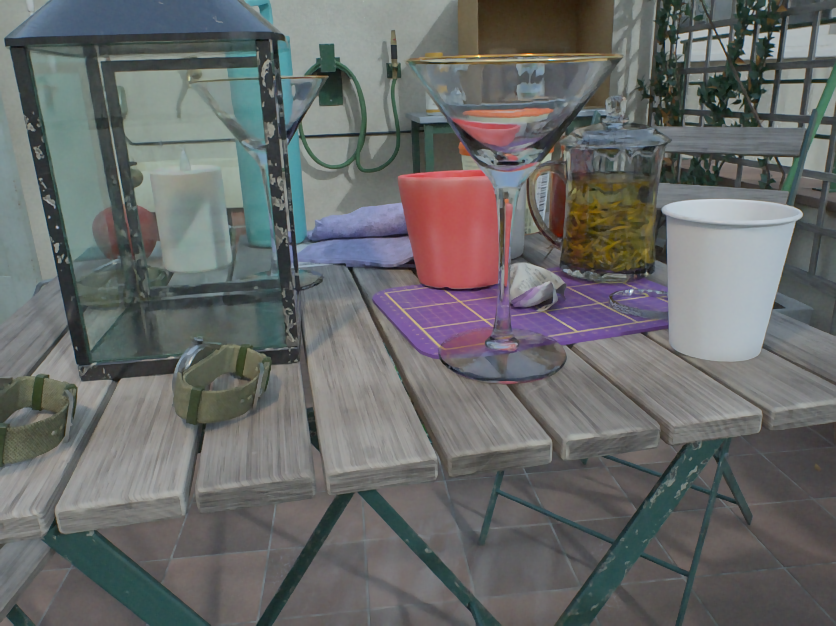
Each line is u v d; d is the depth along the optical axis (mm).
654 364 425
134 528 1487
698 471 445
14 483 319
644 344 458
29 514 297
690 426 355
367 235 747
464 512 1498
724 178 2446
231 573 1336
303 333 507
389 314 530
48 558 680
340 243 741
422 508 1518
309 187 2939
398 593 1266
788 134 1141
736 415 360
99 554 366
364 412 377
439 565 1023
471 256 565
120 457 339
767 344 452
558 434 348
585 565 1320
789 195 1129
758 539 1376
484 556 1356
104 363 430
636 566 1312
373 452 335
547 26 2781
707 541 1374
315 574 1324
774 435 1767
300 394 403
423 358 448
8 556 673
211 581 1316
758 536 1383
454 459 332
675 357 435
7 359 474
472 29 2463
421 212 564
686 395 382
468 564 1336
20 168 2799
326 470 322
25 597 1293
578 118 2435
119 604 1265
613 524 1438
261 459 332
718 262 401
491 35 2770
